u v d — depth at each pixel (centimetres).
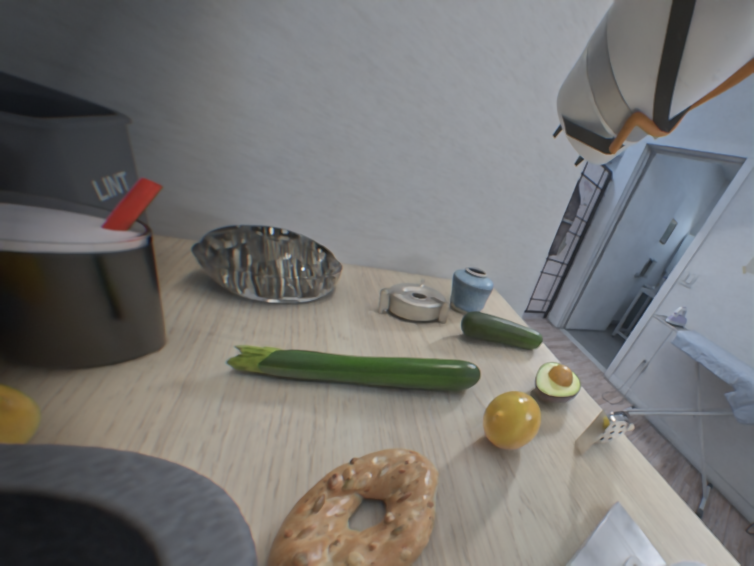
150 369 17.6
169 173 26.8
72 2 19.8
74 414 14.3
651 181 223.0
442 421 24.3
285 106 28.8
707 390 169.5
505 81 40.2
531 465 24.6
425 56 33.2
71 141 17.0
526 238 61.2
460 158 42.6
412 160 38.8
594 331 326.1
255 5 24.3
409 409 23.9
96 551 7.9
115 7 20.8
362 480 15.8
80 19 20.3
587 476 26.4
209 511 8.7
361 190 37.1
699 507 141.9
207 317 22.7
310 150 31.9
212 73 25.0
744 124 153.6
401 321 34.6
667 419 189.4
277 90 27.8
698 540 25.8
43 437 13.2
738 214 156.1
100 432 14.2
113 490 8.2
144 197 16.1
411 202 42.0
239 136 28.1
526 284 70.7
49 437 13.2
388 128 35.1
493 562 17.0
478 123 41.2
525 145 48.0
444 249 50.2
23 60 20.0
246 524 8.9
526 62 40.4
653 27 12.4
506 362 37.4
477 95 39.0
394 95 33.6
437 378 25.3
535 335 41.7
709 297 168.2
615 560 19.1
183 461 14.6
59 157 16.4
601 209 233.1
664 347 190.7
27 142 15.2
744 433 154.7
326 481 14.8
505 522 19.4
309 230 36.2
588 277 259.1
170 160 26.3
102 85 22.2
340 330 28.4
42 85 19.3
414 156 38.6
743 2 10.5
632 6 12.5
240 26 24.5
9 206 14.1
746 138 152.9
